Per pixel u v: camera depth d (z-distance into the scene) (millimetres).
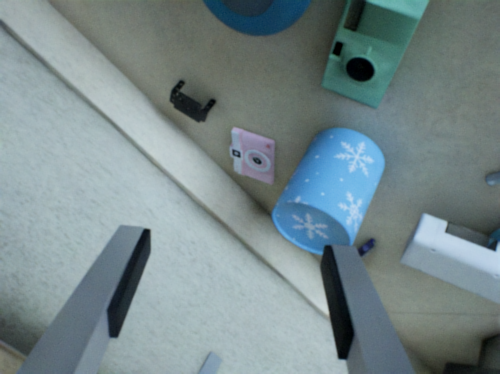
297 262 753
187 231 664
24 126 559
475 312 666
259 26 399
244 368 675
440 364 864
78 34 605
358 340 84
